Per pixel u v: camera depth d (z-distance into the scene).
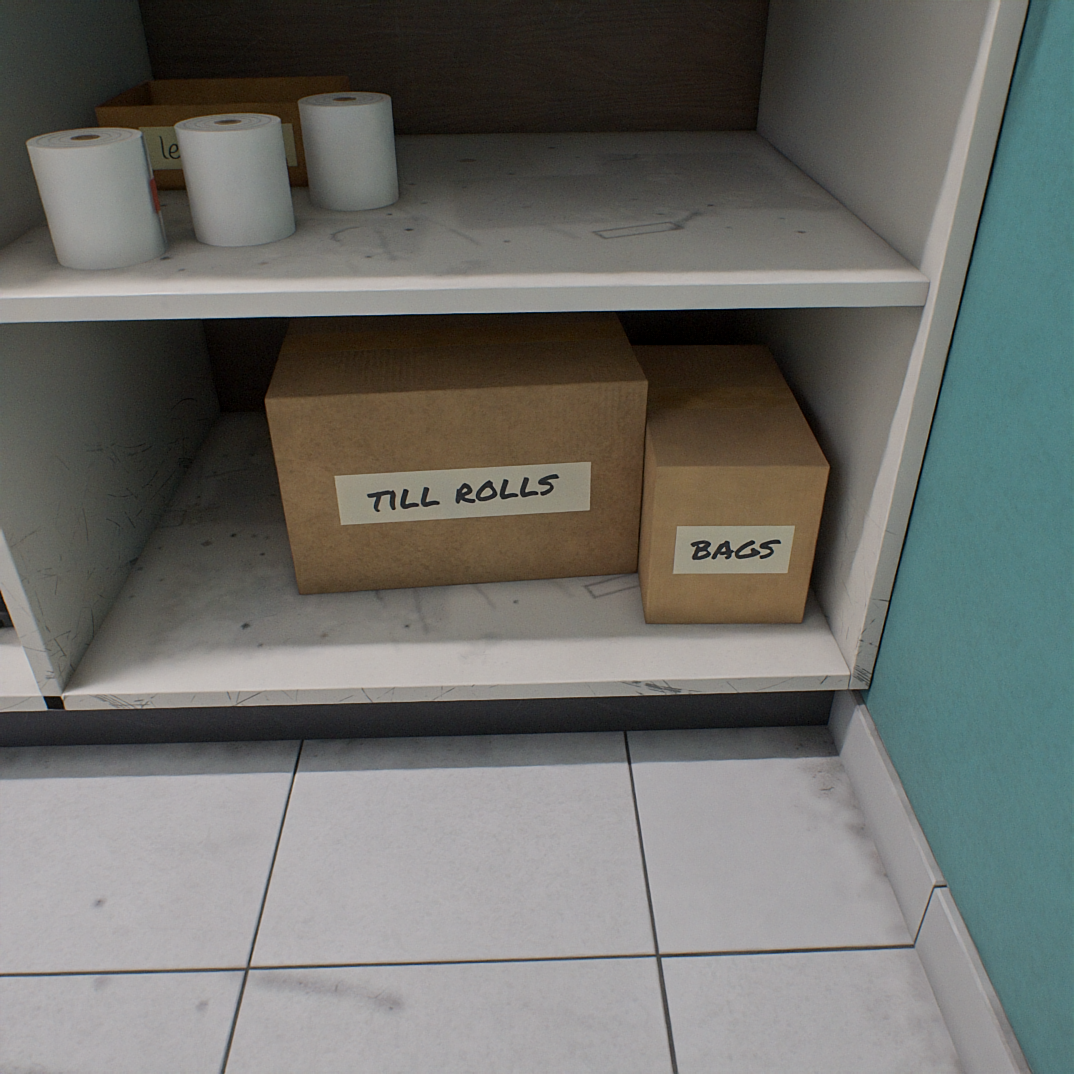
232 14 0.988
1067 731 0.518
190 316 0.627
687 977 0.690
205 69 1.015
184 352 1.099
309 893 0.751
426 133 1.058
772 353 1.023
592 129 1.061
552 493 0.865
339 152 0.761
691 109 1.053
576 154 0.963
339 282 0.632
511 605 0.883
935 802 0.688
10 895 0.750
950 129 0.596
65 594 0.796
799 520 0.798
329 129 0.752
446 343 0.887
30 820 0.813
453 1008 0.671
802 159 0.900
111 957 0.705
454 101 1.041
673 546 0.812
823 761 0.864
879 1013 0.665
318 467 0.828
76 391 0.824
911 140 0.654
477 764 0.865
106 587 0.876
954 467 0.647
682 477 0.776
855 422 0.778
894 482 0.702
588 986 0.684
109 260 0.659
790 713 0.892
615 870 0.768
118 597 0.897
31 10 0.756
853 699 0.832
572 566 0.911
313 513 0.852
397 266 0.660
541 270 0.650
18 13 0.735
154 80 0.941
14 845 0.791
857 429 0.774
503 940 0.716
